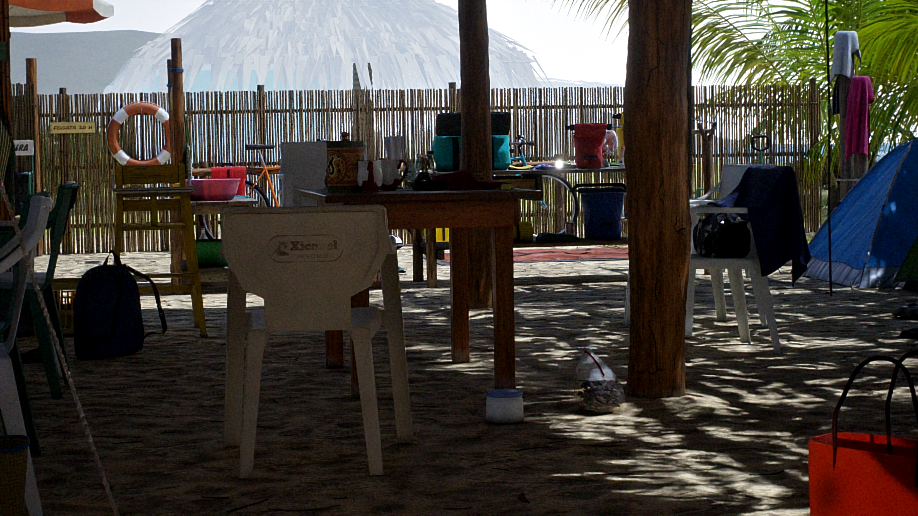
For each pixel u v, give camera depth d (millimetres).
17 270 4908
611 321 8953
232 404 5314
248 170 16132
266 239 4756
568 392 6385
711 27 20450
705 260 7346
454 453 5151
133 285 7817
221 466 4993
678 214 5917
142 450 5281
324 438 5478
